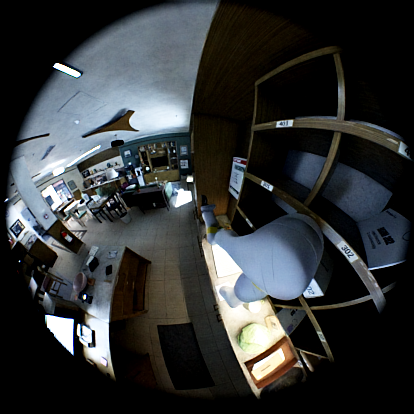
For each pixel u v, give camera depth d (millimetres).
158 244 1434
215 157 634
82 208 1079
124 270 502
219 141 559
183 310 557
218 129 498
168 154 3597
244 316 223
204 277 1020
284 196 140
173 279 933
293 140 137
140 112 937
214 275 494
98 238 1042
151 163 3685
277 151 238
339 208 87
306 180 202
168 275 972
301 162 206
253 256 67
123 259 562
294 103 90
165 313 465
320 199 125
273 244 52
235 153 652
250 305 281
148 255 1188
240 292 123
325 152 87
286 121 86
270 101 119
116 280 329
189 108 1280
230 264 566
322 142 63
